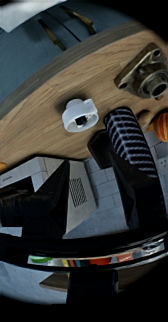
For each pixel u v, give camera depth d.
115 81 0.202
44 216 0.090
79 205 0.514
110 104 0.281
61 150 0.489
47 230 0.086
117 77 0.196
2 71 0.367
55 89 0.202
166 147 0.536
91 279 0.052
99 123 0.362
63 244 0.073
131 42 0.125
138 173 0.095
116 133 0.302
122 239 0.063
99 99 0.255
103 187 0.708
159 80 0.157
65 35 0.231
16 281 1.014
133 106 0.311
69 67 0.165
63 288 0.507
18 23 0.201
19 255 0.089
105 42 0.136
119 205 0.643
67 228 0.396
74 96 0.230
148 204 0.071
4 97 0.312
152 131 0.588
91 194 0.647
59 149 0.473
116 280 0.086
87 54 0.150
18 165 0.517
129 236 0.062
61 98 0.227
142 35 0.110
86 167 0.779
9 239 0.085
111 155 0.132
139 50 0.139
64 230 0.118
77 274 0.058
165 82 0.154
